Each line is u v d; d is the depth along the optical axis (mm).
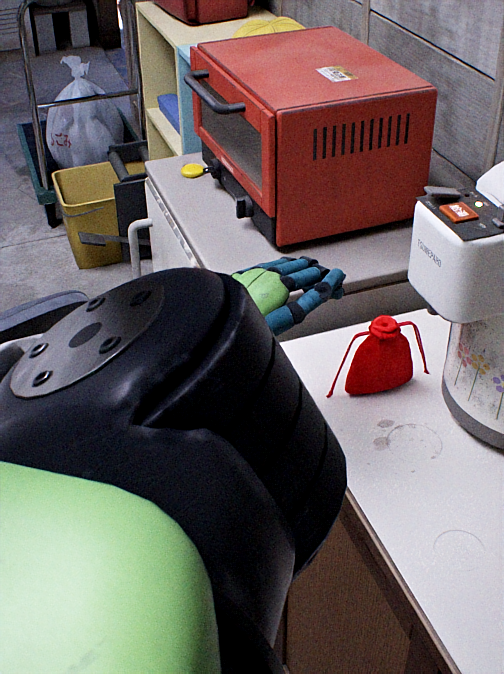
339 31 1310
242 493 230
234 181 1246
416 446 911
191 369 244
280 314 776
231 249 1177
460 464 887
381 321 938
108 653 132
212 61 1209
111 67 4339
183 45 1802
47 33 4522
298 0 1853
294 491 263
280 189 1095
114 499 162
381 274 1124
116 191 2552
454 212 754
